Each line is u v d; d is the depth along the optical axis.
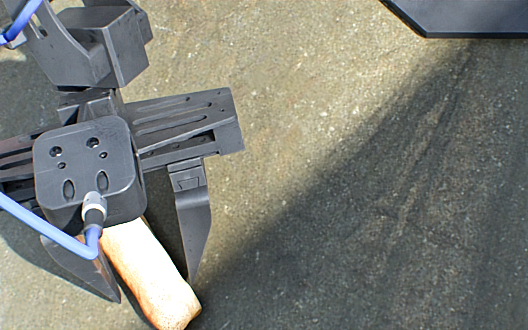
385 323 0.611
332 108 0.664
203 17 0.695
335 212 0.639
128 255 0.610
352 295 0.619
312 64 0.677
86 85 0.510
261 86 0.673
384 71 0.671
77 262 0.577
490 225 0.629
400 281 0.620
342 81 0.671
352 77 0.671
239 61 0.681
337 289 0.621
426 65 0.671
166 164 0.561
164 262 0.610
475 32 0.667
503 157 0.644
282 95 0.670
